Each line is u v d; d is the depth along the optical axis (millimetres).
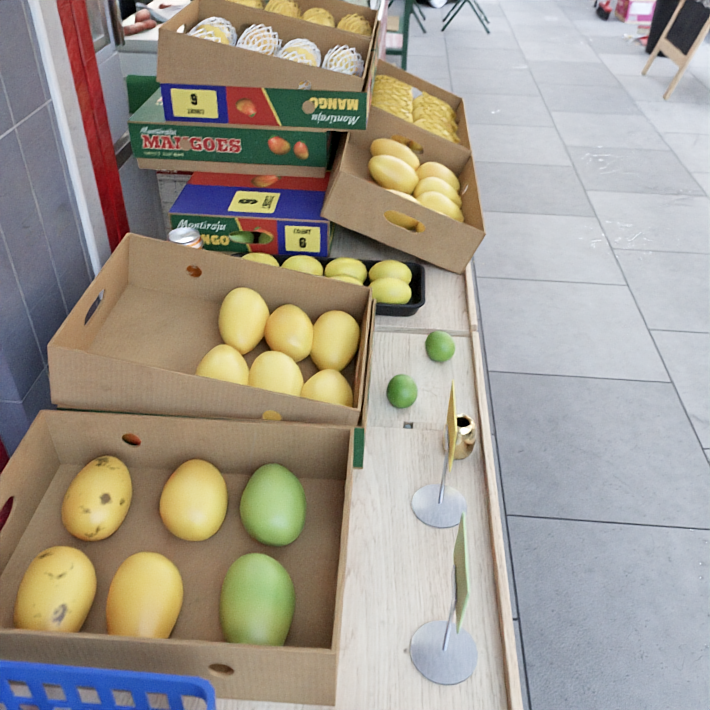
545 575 1654
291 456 898
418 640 742
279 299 1143
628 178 3552
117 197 1342
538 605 1590
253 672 656
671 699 1424
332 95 1346
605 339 2425
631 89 4776
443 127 1735
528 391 2192
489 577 811
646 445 2011
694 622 1564
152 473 923
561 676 1458
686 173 3621
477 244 1311
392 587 798
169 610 713
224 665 716
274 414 926
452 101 1942
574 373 2270
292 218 1305
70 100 1106
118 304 1100
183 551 826
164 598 713
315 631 748
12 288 933
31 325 989
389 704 692
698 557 1704
